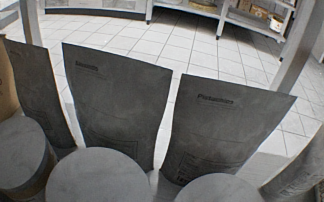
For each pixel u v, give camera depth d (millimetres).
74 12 1746
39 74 321
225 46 1527
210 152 320
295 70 336
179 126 322
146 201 233
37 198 252
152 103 303
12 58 337
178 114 311
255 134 309
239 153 319
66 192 221
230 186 259
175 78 1102
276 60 1539
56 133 410
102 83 310
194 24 1807
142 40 1402
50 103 350
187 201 239
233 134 308
